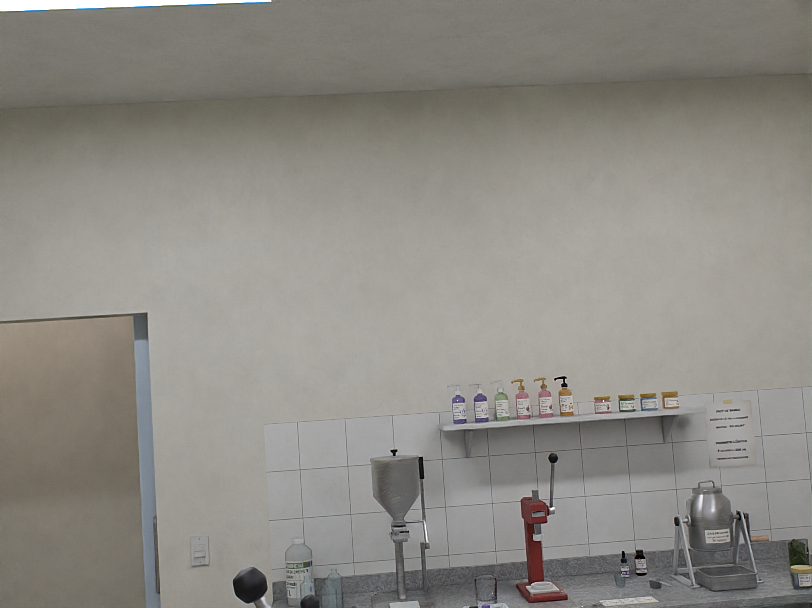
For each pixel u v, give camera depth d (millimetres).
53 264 4008
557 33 3581
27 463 5239
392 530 3611
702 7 3414
